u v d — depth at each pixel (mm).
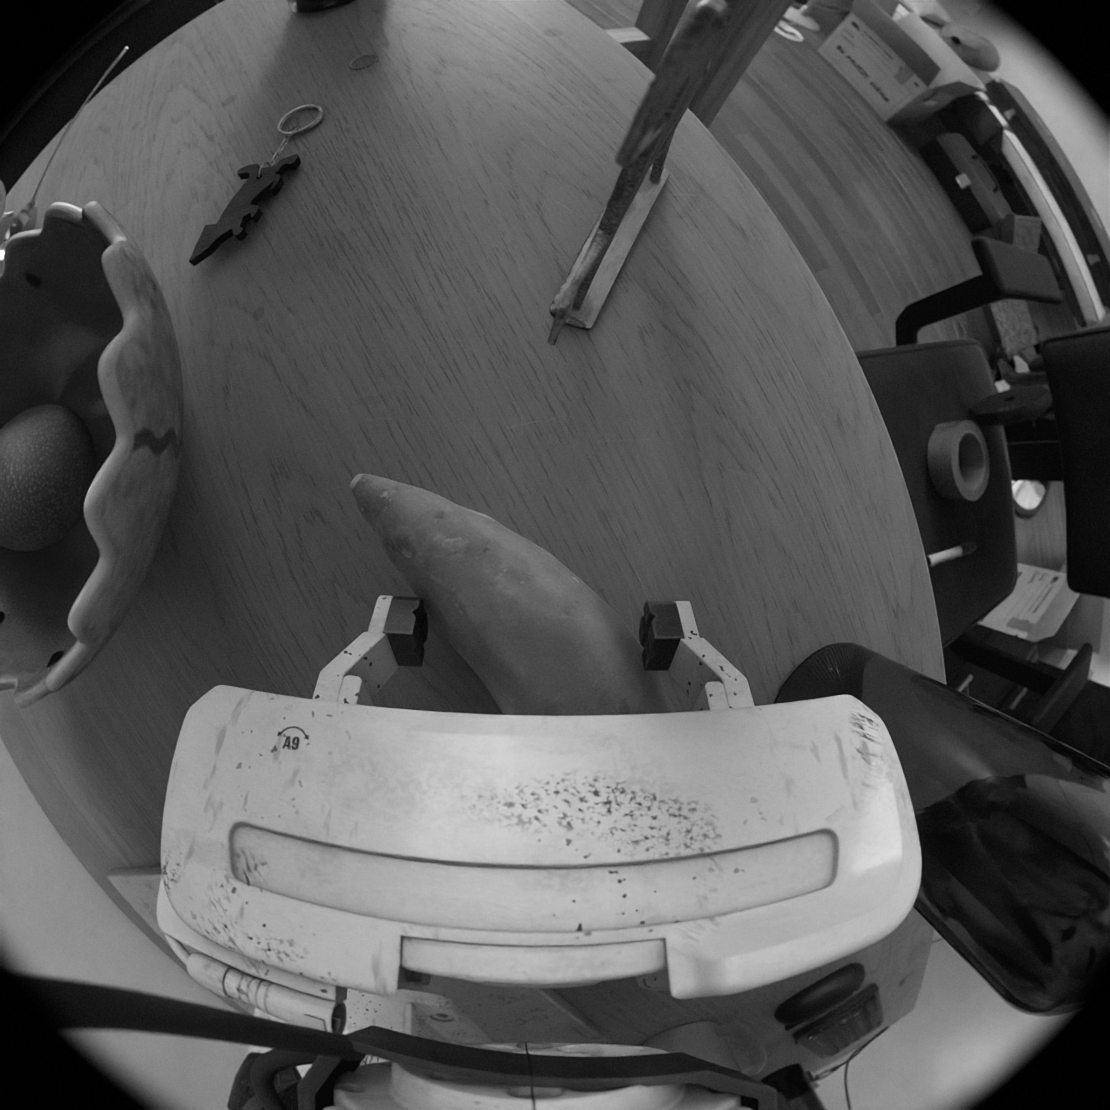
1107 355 264
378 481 151
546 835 89
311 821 85
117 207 136
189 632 177
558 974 57
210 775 87
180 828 74
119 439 95
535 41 155
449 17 145
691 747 106
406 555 148
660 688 164
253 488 174
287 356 169
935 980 440
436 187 166
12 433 93
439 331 175
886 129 887
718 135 858
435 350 176
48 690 87
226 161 147
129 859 184
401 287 171
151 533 124
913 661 220
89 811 177
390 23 141
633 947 65
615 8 755
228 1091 113
